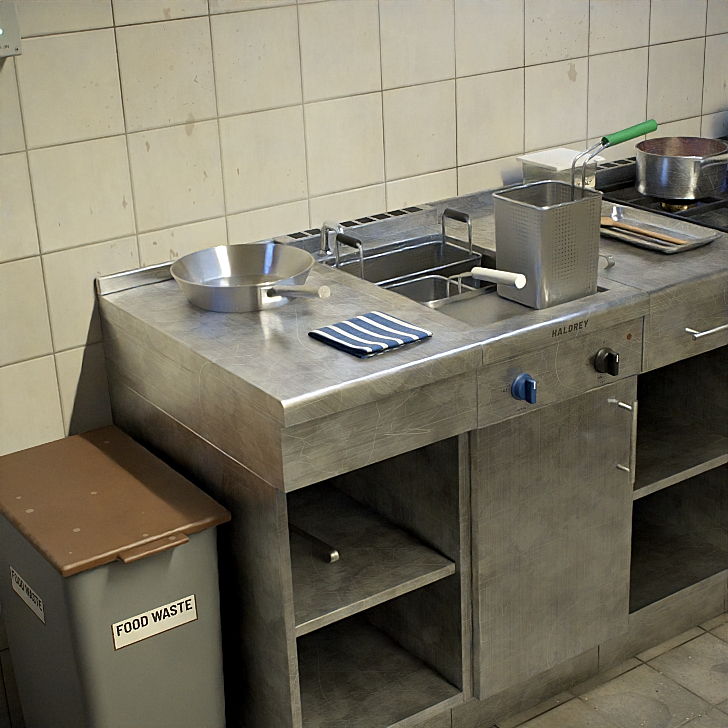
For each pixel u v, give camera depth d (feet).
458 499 8.015
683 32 11.001
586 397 8.271
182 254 8.943
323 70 9.158
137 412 8.571
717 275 8.542
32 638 8.129
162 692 7.791
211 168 8.883
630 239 9.059
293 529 8.584
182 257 8.626
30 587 7.846
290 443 7.046
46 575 7.492
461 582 8.218
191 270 8.651
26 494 7.910
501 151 10.260
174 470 8.132
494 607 8.338
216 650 7.931
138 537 7.365
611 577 8.907
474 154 10.118
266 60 8.887
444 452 8.017
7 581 8.258
